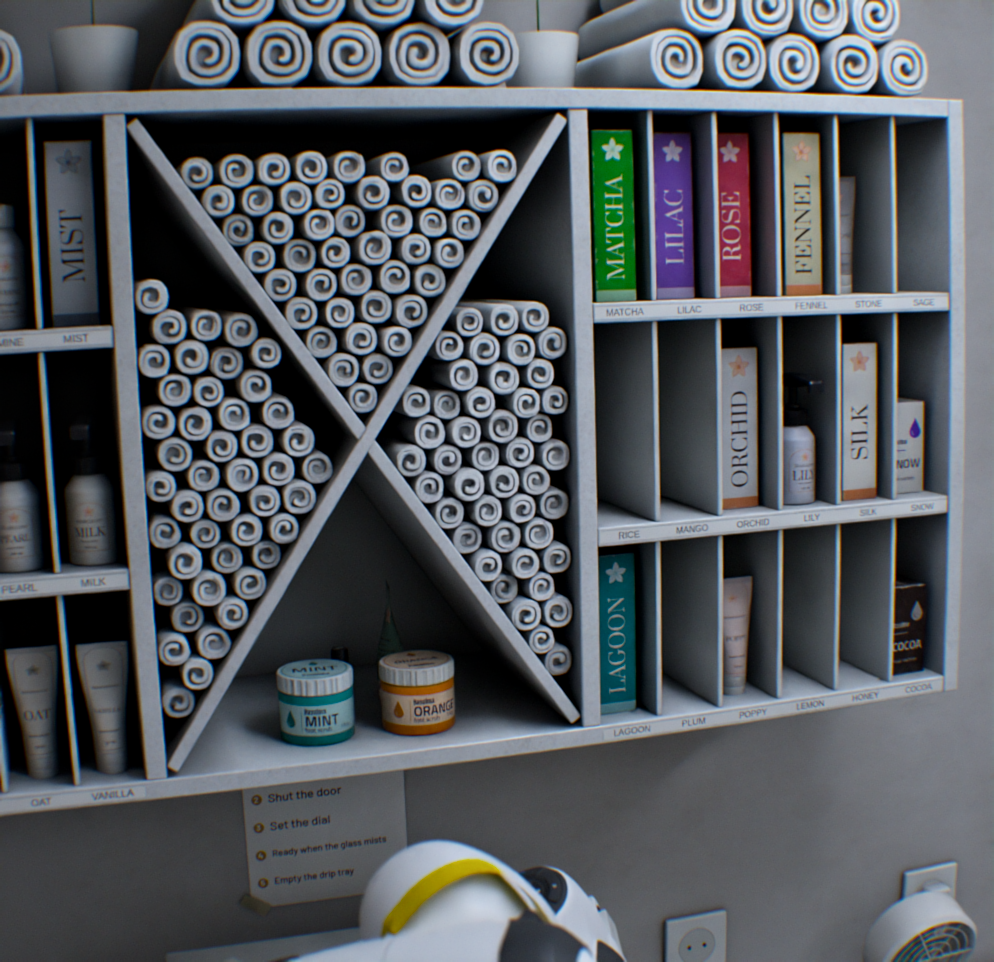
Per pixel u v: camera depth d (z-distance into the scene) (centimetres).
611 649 137.9
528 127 132.5
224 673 124.4
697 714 138.1
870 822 183.1
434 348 127.9
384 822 163.3
